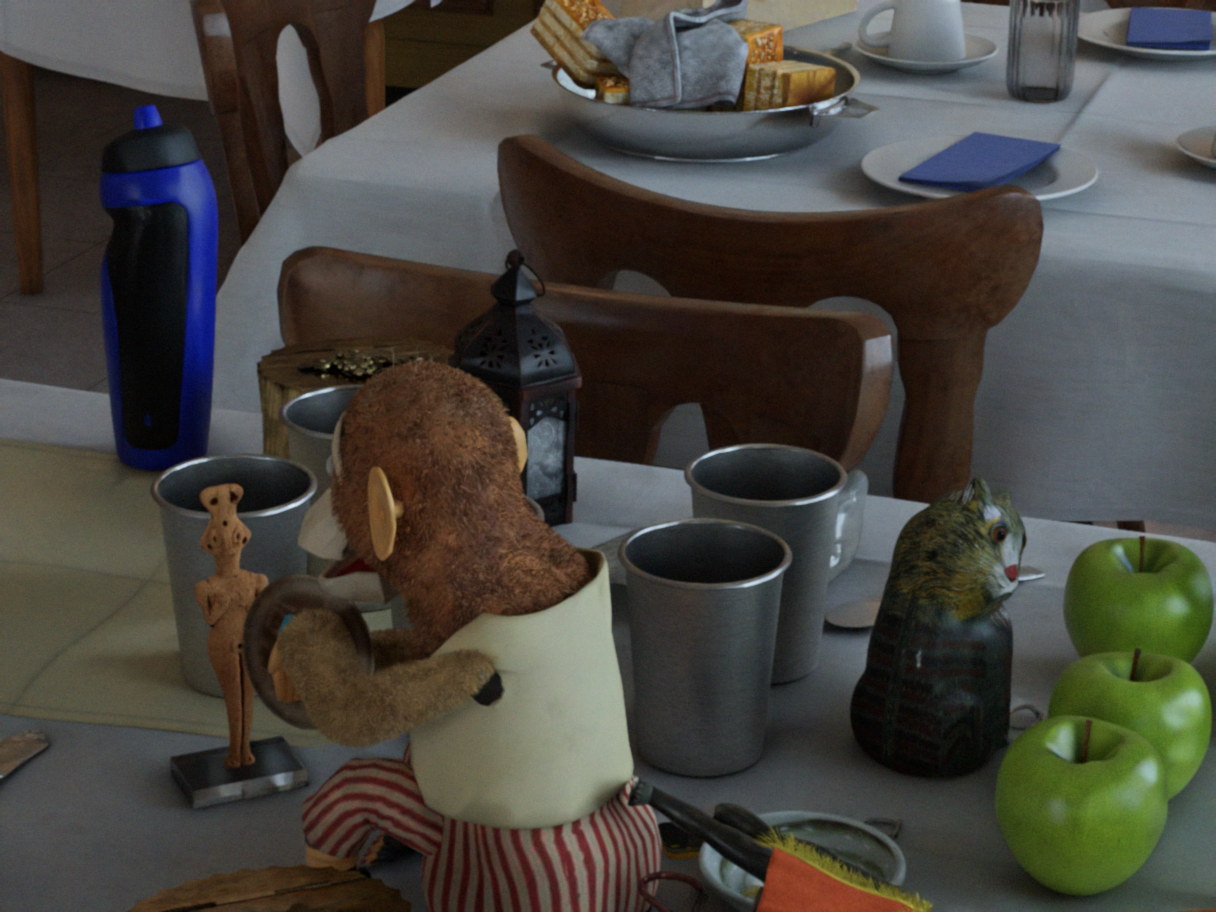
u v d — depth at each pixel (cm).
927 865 139.3
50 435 191.9
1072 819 132.4
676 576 150.6
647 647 145.6
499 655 124.0
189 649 155.1
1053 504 237.0
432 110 271.8
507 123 267.8
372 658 132.4
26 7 374.7
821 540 155.0
